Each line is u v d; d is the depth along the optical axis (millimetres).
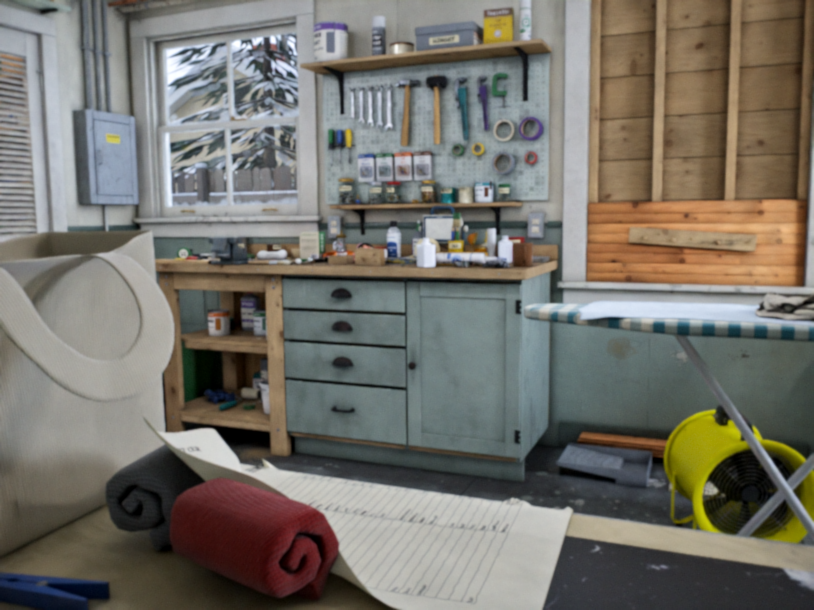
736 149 3146
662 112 3206
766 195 3121
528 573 426
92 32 4014
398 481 3099
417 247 3055
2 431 460
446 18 3513
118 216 4246
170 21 4107
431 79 3491
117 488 461
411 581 421
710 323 1544
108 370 437
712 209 3155
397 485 3053
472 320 3011
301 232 3937
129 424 562
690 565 434
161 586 419
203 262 3448
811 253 3008
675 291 3235
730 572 424
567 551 455
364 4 3667
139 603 400
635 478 3002
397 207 3576
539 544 464
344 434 3301
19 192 3552
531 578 420
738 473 2282
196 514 407
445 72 3522
